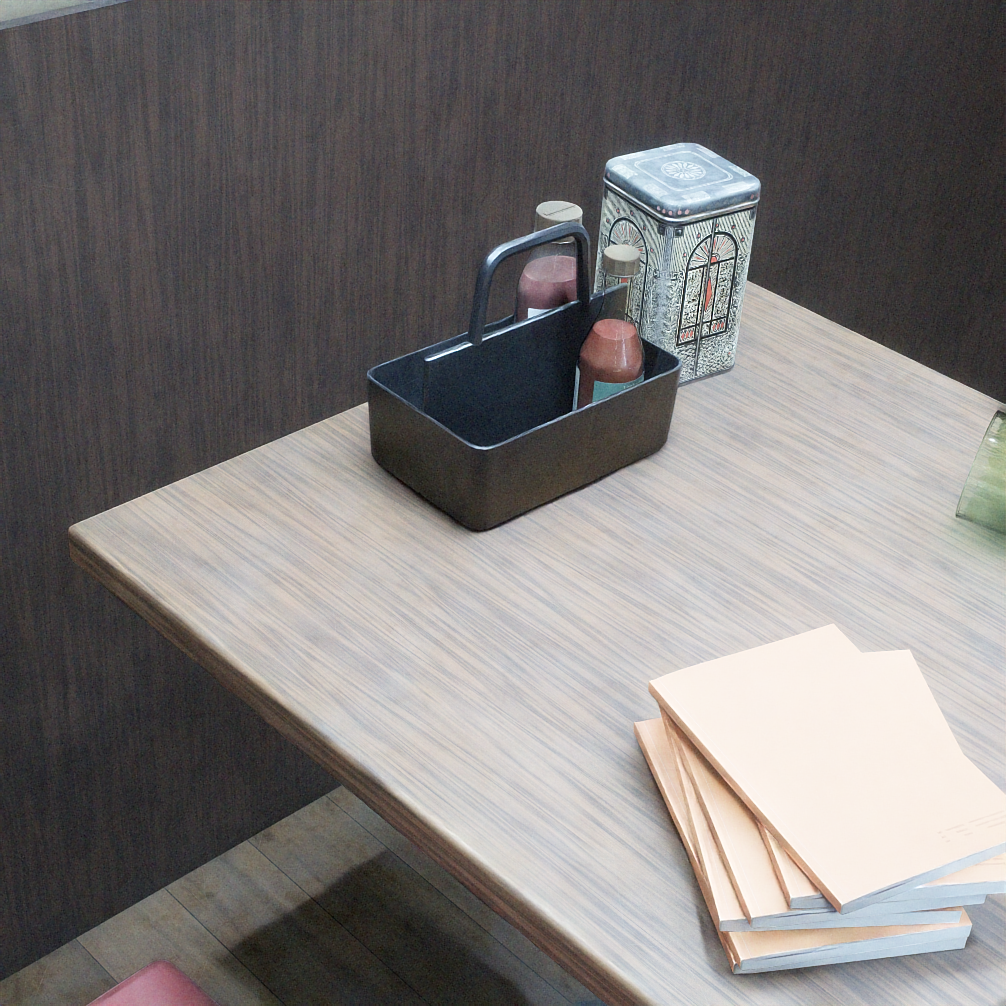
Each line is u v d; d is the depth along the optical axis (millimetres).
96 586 1818
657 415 1509
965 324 2911
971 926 1085
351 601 1348
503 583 1377
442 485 1431
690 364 1631
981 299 2911
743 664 1193
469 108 1888
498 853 1141
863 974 1076
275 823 2208
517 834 1156
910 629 1358
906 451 1568
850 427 1596
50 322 1632
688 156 1604
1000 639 1354
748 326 1741
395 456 1468
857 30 2324
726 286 1605
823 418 1606
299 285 1829
